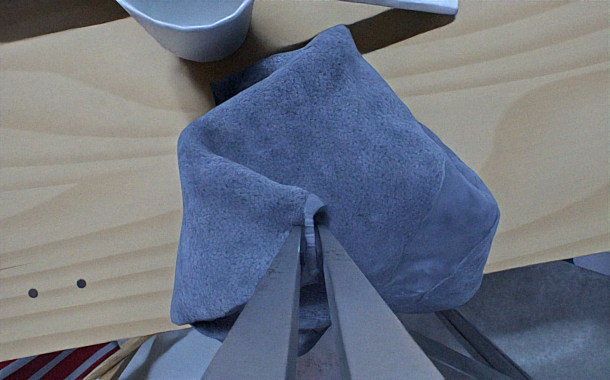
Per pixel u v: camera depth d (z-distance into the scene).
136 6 0.120
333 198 0.110
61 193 0.159
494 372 0.318
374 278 0.126
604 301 0.919
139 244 0.158
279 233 0.109
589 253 0.145
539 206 0.145
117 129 0.155
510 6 0.140
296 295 0.053
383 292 0.136
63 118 0.156
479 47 0.142
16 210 0.161
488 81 0.142
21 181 0.160
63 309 0.163
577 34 0.139
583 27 0.138
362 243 0.113
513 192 0.145
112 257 0.160
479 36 0.141
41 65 0.155
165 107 0.153
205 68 0.150
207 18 0.141
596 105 0.140
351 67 0.112
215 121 0.120
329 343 0.281
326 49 0.108
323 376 0.284
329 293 0.055
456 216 0.108
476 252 0.118
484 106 0.143
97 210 0.159
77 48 0.154
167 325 0.160
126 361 0.469
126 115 0.154
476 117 0.144
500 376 0.315
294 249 0.074
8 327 0.166
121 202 0.157
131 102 0.154
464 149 0.145
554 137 0.142
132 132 0.155
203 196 0.103
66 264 0.162
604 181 0.142
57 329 0.164
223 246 0.105
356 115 0.109
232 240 0.105
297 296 0.056
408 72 0.144
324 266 0.070
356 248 0.114
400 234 0.115
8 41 0.156
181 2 0.137
